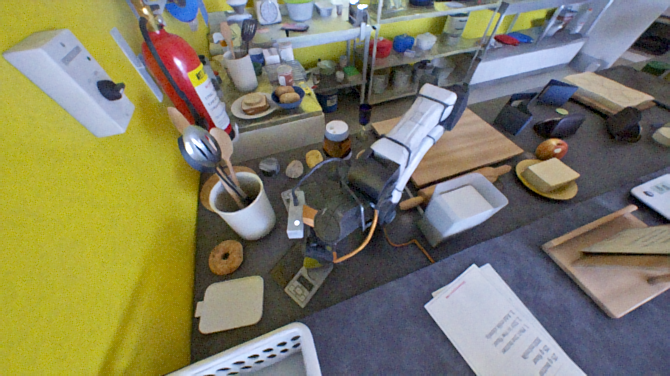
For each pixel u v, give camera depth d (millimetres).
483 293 415
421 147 466
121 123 384
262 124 943
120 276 346
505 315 391
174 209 550
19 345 215
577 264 421
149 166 501
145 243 420
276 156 805
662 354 355
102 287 313
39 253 252
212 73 1054
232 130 790
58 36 309
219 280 535
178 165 636
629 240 420
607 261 387
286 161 788
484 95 2670
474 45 2362
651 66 1103
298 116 975
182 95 574
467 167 712
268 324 475
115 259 346
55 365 237
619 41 2603
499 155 744
